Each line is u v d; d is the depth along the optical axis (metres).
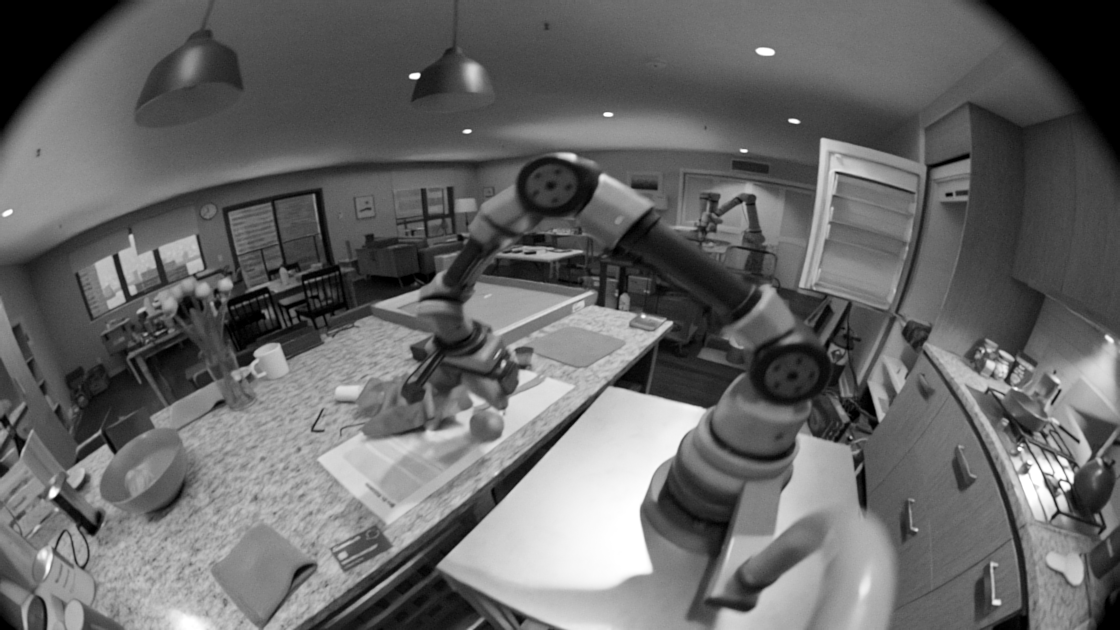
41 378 0.934
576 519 0.424
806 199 4.049
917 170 0.965
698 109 2.179
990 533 0.332
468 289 0.354
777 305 0.241
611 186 0.236
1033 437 0.381
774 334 0.244
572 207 0.245
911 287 1.403
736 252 5.247
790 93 1.304
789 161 3.724
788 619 0.255
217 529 0.362
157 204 2.316
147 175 1.275
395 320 1.143
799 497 0.424
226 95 0.260
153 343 1.568
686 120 2.636
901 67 0.432
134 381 2.375
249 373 0.795
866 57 0.509
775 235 4.686
